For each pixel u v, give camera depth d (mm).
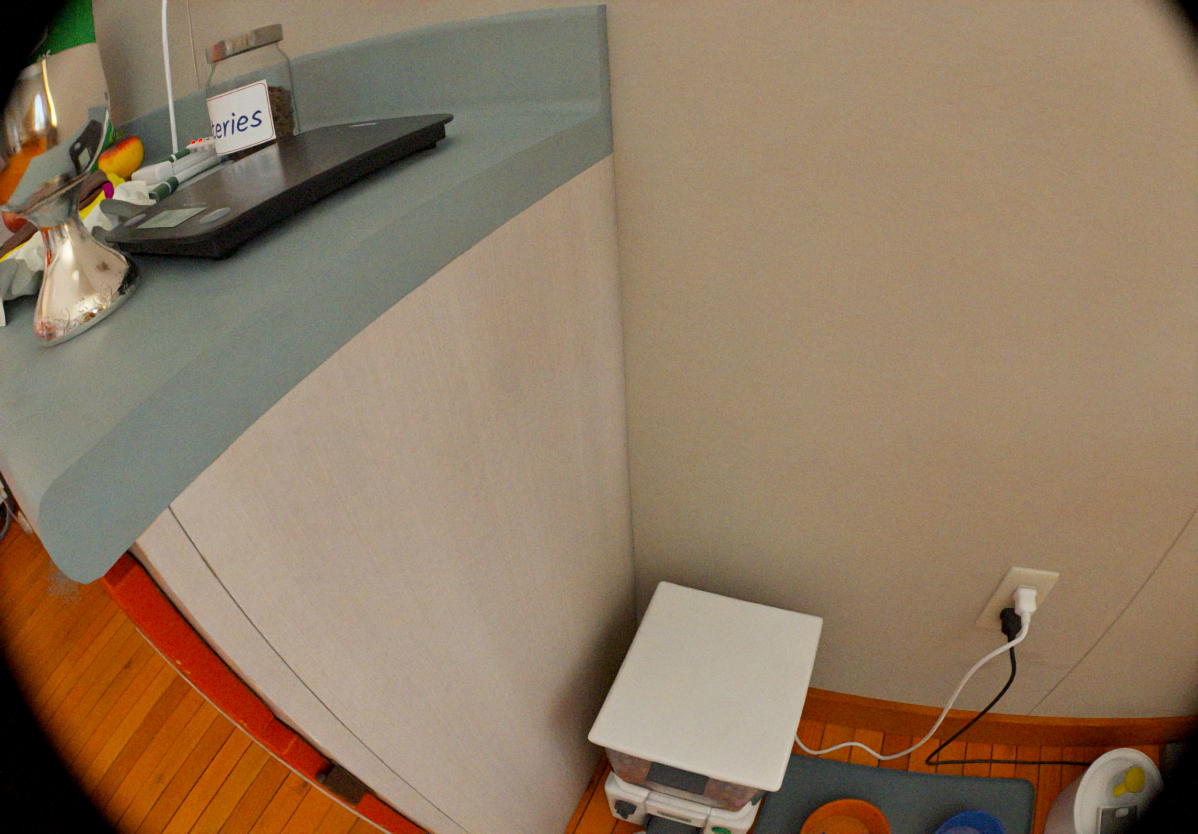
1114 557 470
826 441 538
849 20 335
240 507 191
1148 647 508
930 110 348
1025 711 660
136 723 732
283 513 213
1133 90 264
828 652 720
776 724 502
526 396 401
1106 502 444
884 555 589
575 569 547
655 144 443
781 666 556
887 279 433
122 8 535
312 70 485
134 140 554
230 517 186
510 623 433
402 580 298
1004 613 552
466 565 360
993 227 374
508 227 340
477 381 341
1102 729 608
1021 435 452
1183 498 398
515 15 399
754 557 662
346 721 257
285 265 220
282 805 677
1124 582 479
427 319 287
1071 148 313
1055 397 420
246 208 234
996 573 545
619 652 766
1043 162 330
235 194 263
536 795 554
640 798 605
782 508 604
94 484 128
